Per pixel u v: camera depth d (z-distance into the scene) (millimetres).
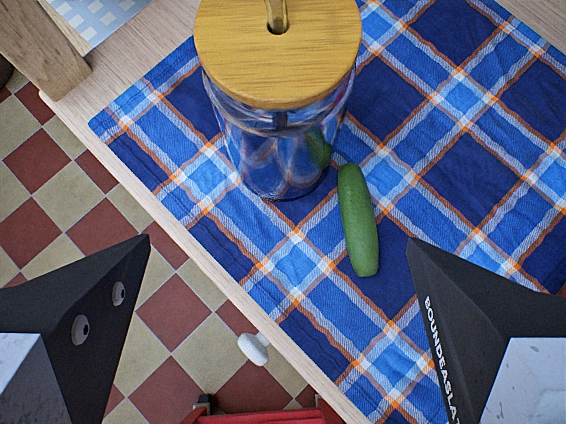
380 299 301
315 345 294
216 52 174
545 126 334
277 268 306
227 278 306
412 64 347
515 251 309
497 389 79
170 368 1101
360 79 343
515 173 324
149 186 321
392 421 282
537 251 309
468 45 351
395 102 338
